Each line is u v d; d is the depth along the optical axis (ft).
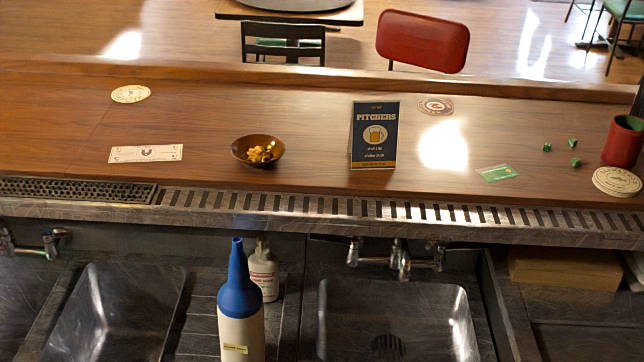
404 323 5.028
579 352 3.961
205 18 16.666
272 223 3.910
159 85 5.303
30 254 4.714
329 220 3.879
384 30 7.259
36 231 4.901
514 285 4.393
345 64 14.463
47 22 15.983
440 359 4.749
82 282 4.785
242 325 3.766
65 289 4.618
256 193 4.144
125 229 4.868
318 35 9.022
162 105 4.999
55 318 4.375
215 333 4.395
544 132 4.893
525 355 3.862
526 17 17.906
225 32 15.858
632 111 5.126
